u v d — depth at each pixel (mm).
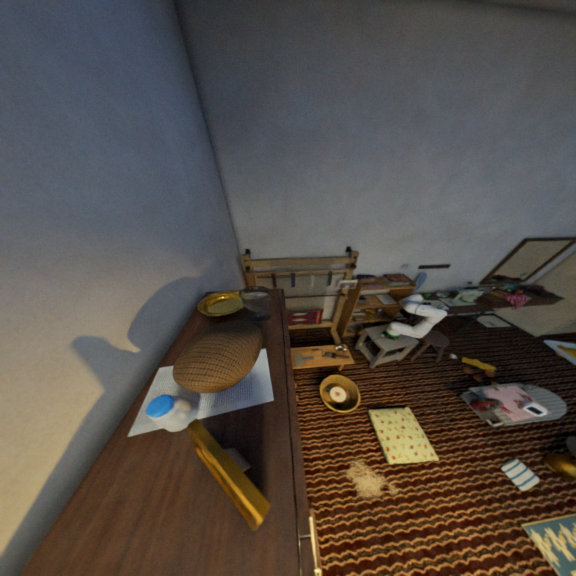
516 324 2685
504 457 1354
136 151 473
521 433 1490
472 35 899
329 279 1672
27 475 235
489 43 923
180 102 739
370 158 1232
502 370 2017
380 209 1499
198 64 878
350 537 1037
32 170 264
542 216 1712
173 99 685
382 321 2487
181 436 328
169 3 713
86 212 335
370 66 938
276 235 1573
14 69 253
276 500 261
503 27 891
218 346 394
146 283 472
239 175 1225
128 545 227
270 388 408
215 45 844
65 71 319
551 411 1482
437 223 1650
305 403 1691
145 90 528
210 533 235
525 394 1603
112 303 373
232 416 357
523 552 997
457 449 1395
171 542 229
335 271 1668
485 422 1560
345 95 1004
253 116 1027
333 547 1008
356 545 1014
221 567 214
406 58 931
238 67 897
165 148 607
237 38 836
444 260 1996
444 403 1698
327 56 900
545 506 1144
